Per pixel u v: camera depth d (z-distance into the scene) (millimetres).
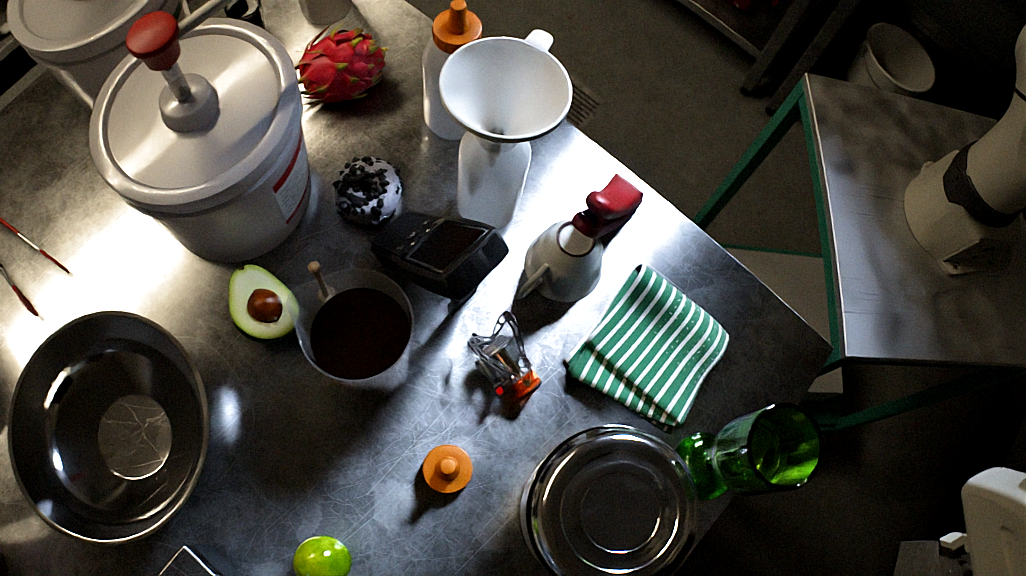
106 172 571
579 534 561
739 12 1846
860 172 896
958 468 1630
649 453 587
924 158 918
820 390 1352
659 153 1885
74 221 757
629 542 561
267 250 753
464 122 556
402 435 704
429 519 677
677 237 803
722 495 703
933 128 941
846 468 1616
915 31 1916
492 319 753
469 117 608
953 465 1632
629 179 824
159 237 758
